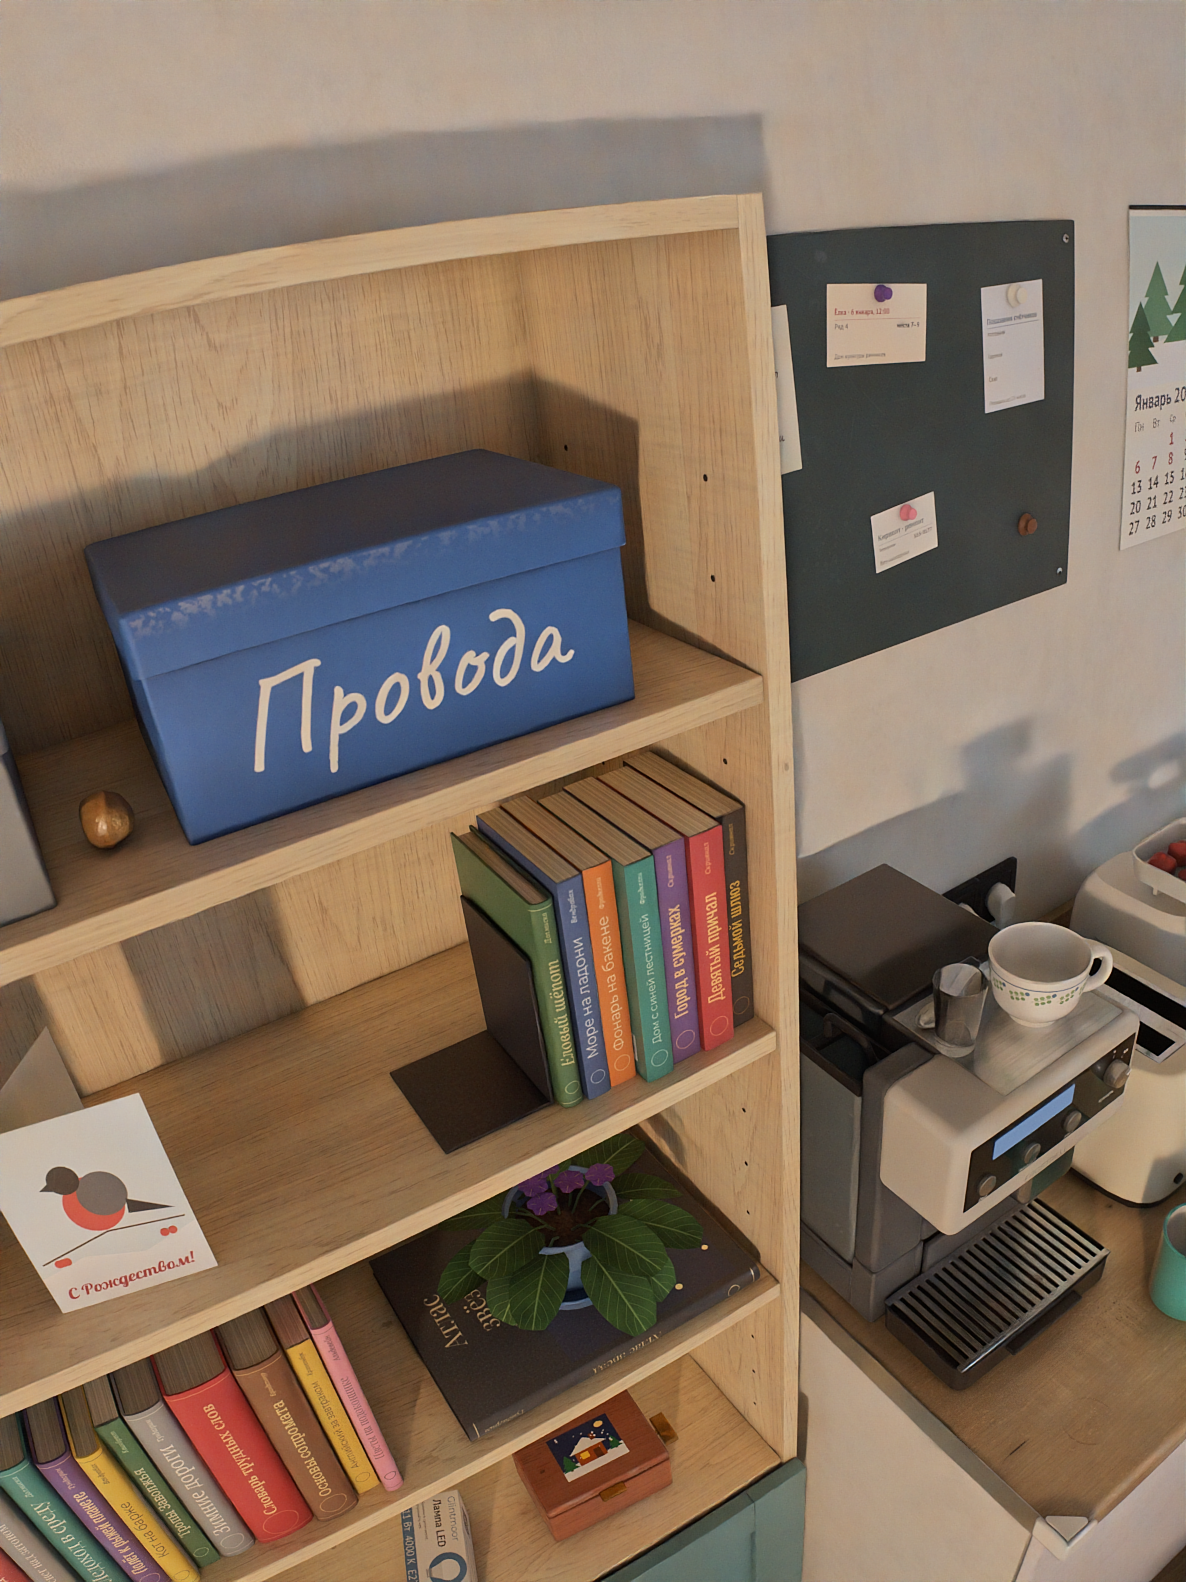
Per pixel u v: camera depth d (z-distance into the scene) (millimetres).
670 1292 933
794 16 850
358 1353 923
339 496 683
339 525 611
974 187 1016
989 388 1100
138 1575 705
